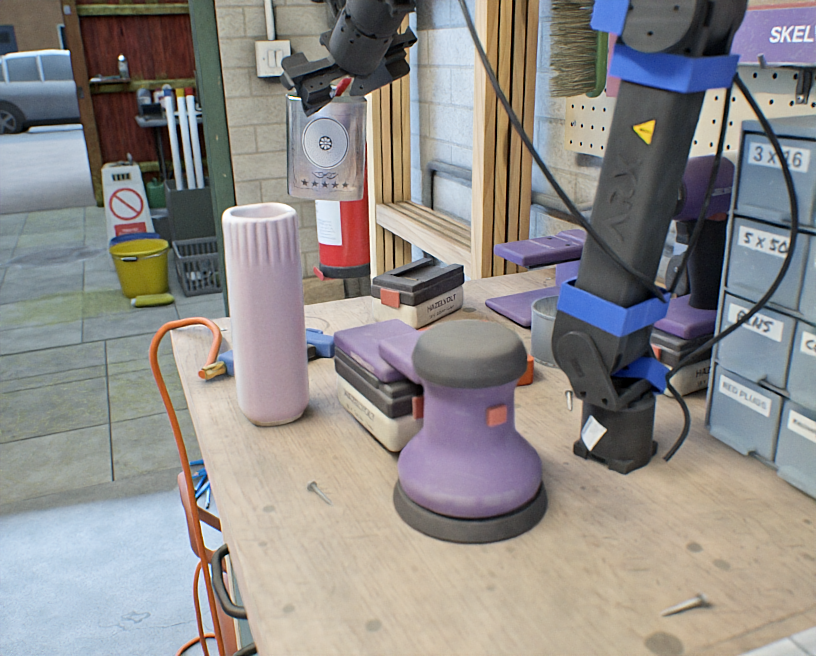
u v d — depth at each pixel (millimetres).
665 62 512
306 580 520
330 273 1991
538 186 1255
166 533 2066
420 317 959
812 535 548
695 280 771
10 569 1943
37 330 3626
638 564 524
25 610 1798
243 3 1943
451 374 528
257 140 2065
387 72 827
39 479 2352
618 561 528
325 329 979
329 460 669
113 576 1904
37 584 1885
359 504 604
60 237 5456
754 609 480
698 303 780
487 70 552
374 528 573
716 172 570
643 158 544
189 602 1805
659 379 638
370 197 1695
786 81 746
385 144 1642
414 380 591
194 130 4339
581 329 616
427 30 1566
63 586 1874
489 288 1118
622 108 545
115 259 3962
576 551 540
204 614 1765
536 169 1252
